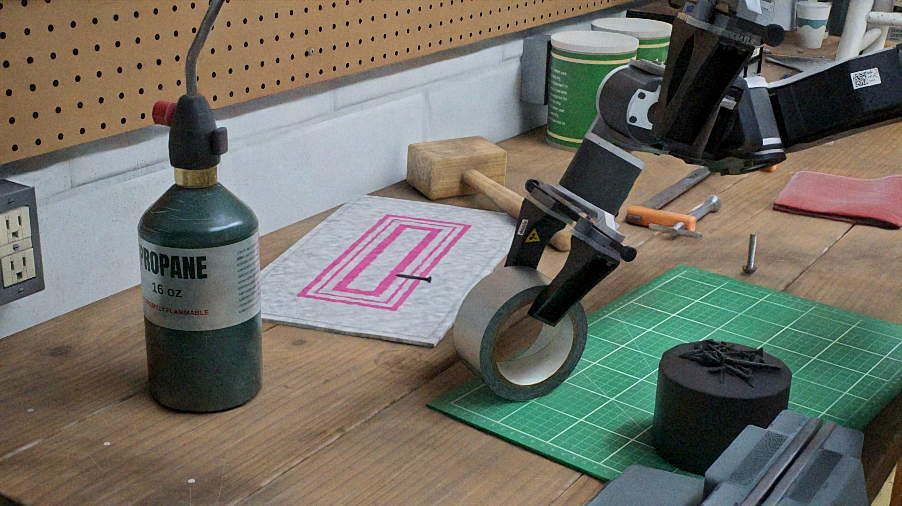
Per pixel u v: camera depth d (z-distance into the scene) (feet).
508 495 2.894
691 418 2.945
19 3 3.396
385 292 4.045
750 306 4.023
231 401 3.245
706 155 3.479
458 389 3.388
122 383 3.391
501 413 3.260
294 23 4.410
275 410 3.266
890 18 5.794
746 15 2.358
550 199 3.362
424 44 5.154
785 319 3.927
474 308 3.257
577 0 6.258
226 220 3.098
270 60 4.344
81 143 3.695
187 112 3.049
